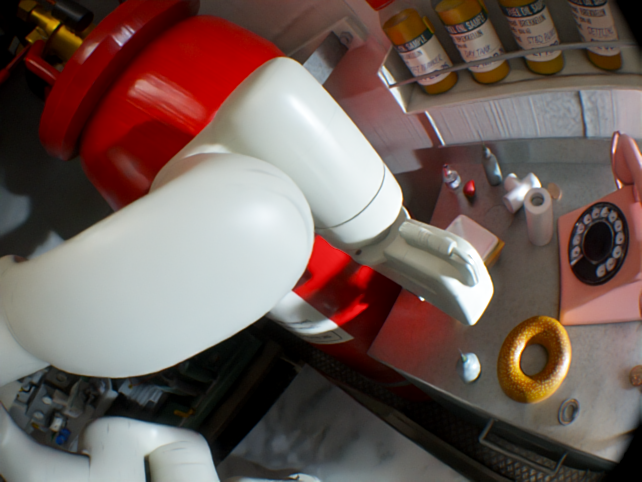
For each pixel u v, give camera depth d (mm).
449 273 142
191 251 104
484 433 222
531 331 175
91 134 357
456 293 140
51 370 1317
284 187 112
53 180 1431
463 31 179
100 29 272
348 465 377
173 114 316
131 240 102
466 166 403
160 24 318
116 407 1322
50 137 357
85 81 297
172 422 1394
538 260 219
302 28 412
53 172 1426
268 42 369
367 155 166
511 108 247
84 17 328
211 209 103
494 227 307
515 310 225
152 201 104
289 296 455
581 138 152
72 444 972
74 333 106
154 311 106
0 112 1269
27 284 109
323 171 161
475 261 124
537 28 97
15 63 369
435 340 311
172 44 307
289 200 111
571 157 187
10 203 1354
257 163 115
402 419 724
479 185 362
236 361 1404
